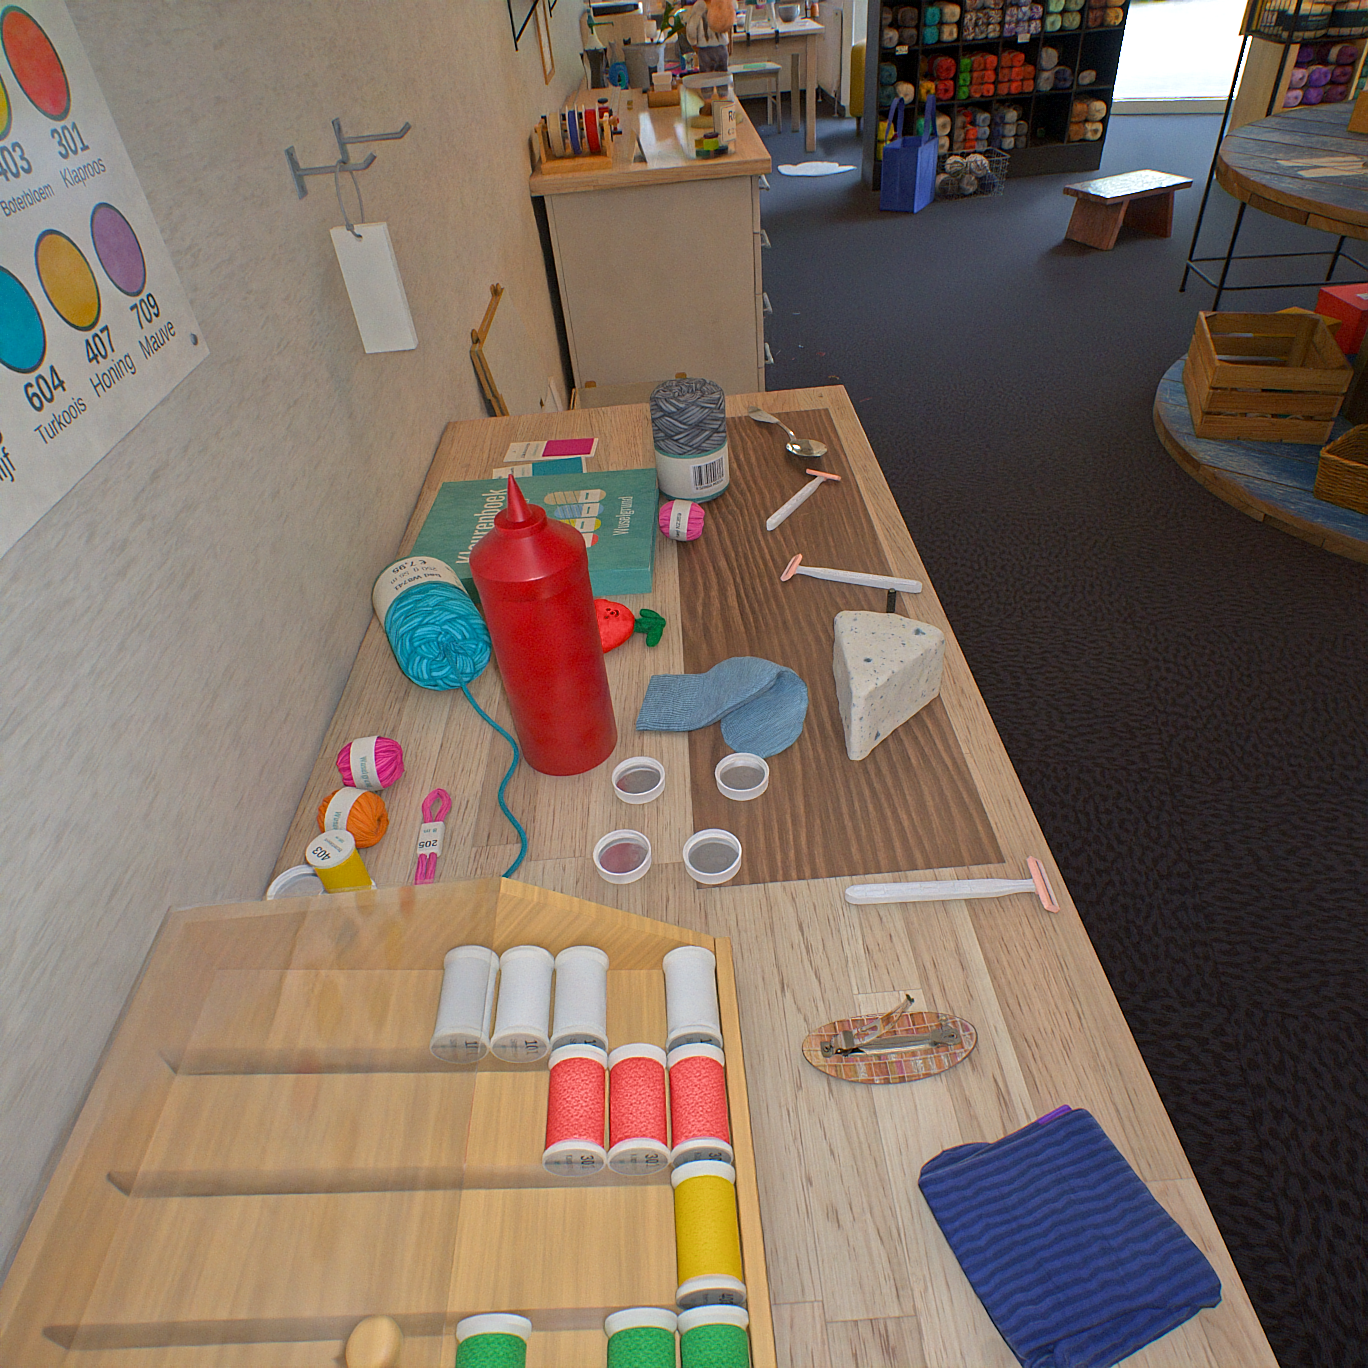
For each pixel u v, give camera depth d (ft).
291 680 2.398
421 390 3.832
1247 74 15.975
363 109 3.400
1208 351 8.866
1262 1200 3.947
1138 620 7.104
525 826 2.219
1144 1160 1.533
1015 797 2.169
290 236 2.642
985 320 12.370
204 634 1.999
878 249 15.316
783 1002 1.807
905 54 17.892
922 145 16.313
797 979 1.843
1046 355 11.279
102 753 1.631
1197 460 8.600
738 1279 1.321
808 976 1.847
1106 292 12.846
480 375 4.859
